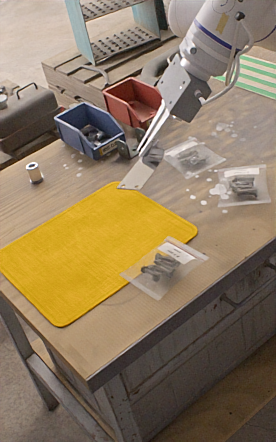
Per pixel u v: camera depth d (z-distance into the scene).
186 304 1.081
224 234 1.207
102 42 3.508
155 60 3.074
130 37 3.494
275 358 1.630
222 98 1.640
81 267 1.206
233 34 0.989
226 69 1.048
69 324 1.095
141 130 1.496
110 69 3.300
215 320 1.233
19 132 2.654
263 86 1.645
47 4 5.263
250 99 1.607
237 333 1.560
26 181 1.502
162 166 1.438
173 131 1.554
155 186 1.380
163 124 1.102
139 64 3.248
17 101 2.666
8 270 1.242
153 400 1.444
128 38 3.489
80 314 1.106
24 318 1.153
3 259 1.273
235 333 1.554
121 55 3.389
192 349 1.225
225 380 1.606
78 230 1.302
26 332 2.262
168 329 1.075
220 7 0.977
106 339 1.052
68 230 1.308
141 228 1.266
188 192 1.339
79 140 1.528
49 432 1.906
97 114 1.585
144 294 1.119
